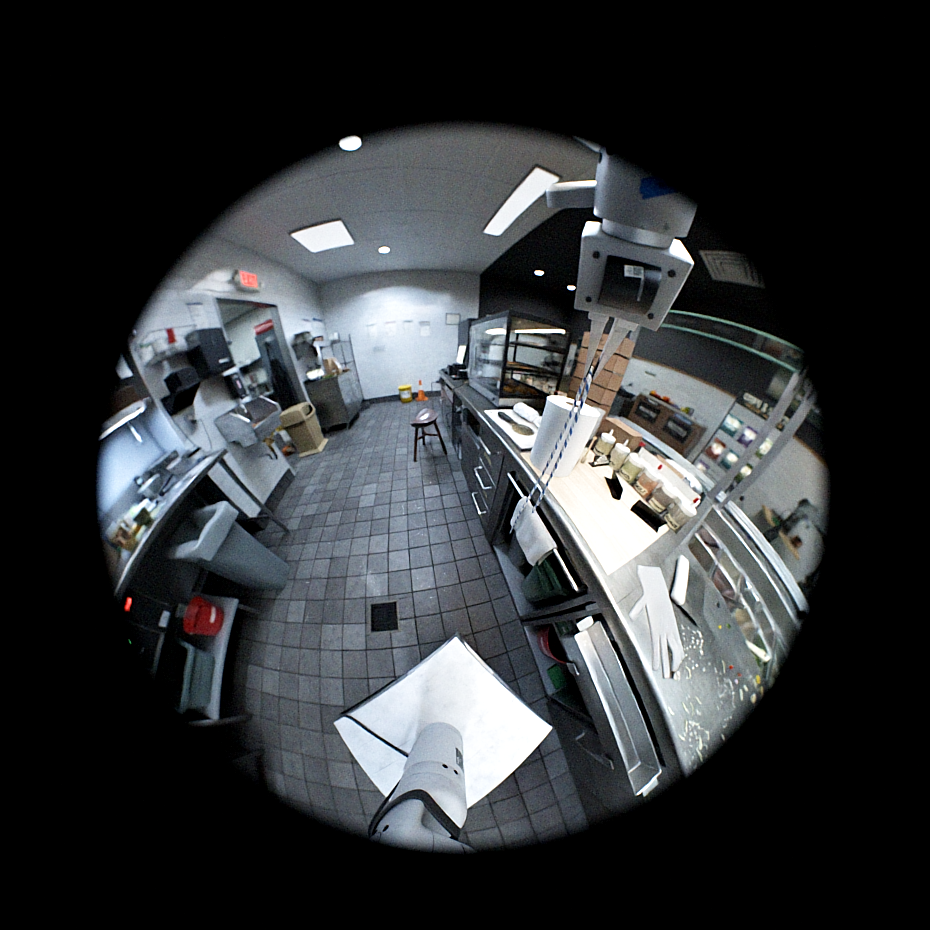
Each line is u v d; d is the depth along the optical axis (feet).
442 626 2.671
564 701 1.238
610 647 0.674
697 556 1.212
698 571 0.740
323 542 3.701
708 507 1.283
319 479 5.451
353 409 8.541
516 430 2.164
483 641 2.487
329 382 6.396
